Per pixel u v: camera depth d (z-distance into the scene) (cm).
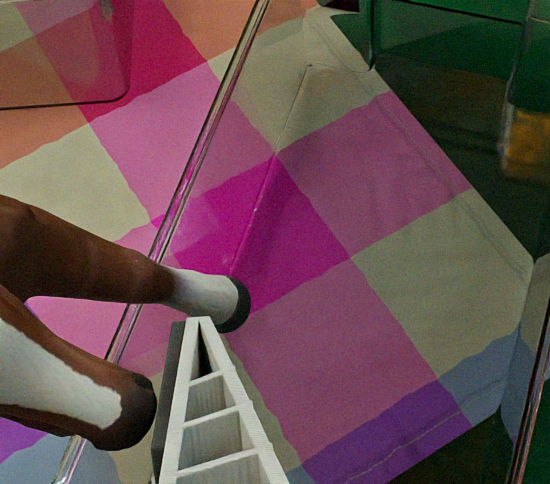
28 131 57.5
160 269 18.5
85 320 51.8
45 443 49.0
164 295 18.7
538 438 47.2
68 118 57.7
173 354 13.0
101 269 17.3
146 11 60.9
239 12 60.2
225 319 20.2
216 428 11.1
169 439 10.7
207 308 19.6
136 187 55.2
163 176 55.4
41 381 11.0
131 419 11.5
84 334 51.4
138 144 56.5
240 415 11.1
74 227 17.2
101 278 17.4
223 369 12.3
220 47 59.2
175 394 11.7
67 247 16.7
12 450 48.9
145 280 18.0
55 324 51.8
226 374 12.1
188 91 57.9
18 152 56.9
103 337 51.3
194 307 19.4
